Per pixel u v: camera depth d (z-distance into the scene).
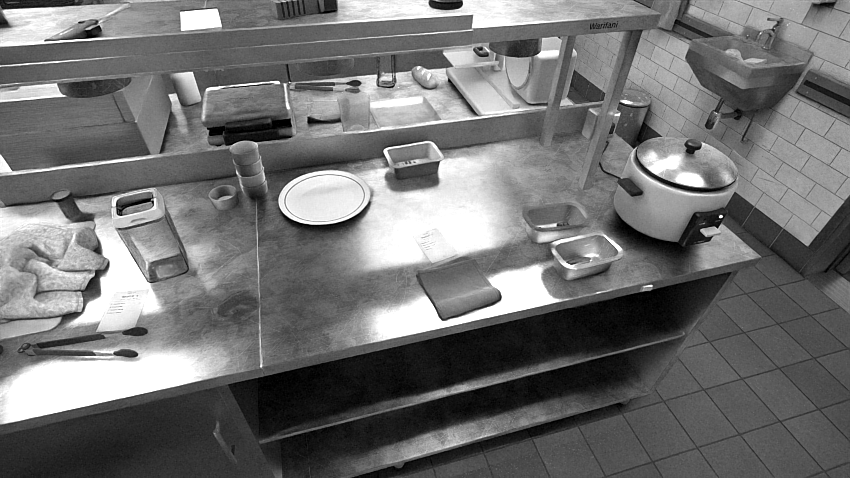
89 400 0.892
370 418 1.643
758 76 2.206
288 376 1.369
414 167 1.437
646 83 3.281
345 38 0.909
